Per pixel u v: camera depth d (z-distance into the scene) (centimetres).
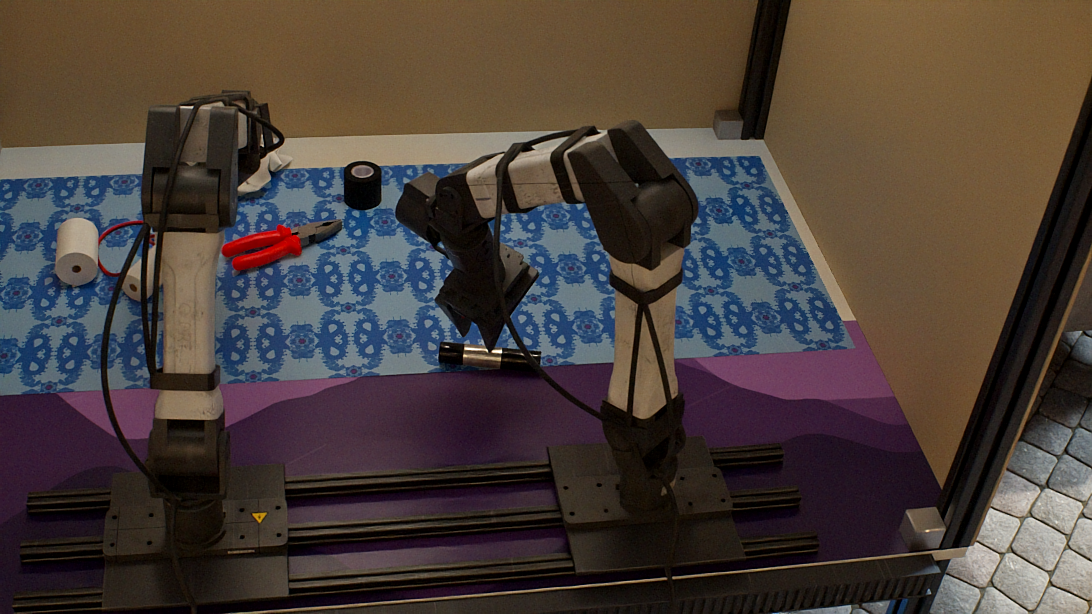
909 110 173.3
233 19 201.4
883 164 182.0
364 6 204.2
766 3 212.0
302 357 177.1
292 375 174.4
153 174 138.4
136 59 202.5
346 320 183.5
